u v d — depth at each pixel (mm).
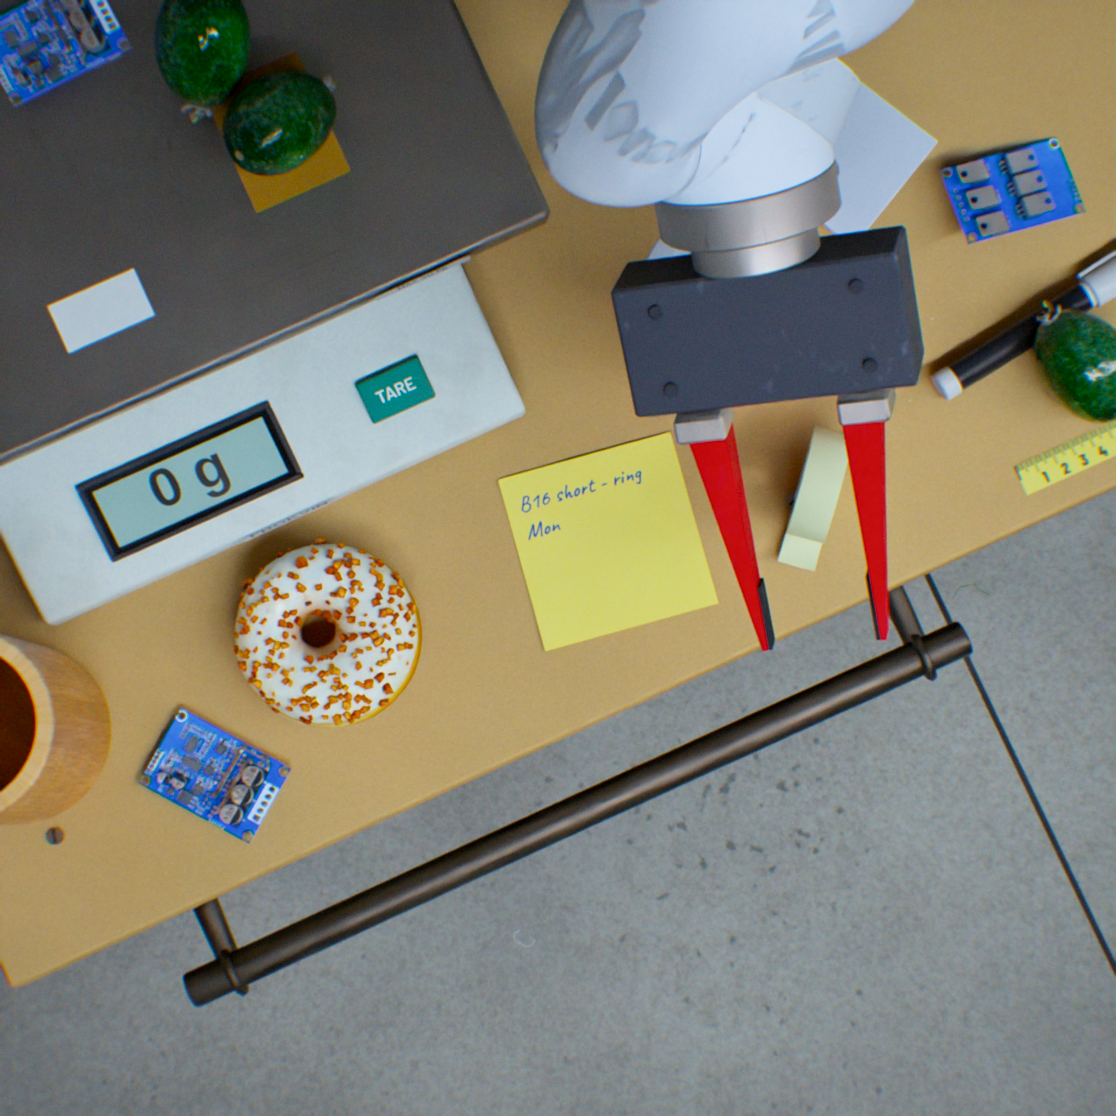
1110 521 2228
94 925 1322
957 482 1331
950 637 1369
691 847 2213
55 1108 2207
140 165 1294
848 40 996
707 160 1065
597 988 2205
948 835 2208
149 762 1329
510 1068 2201
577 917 2210
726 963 2204
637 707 2224
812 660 2224
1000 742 2214
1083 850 2204
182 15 1249
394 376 1304
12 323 1289
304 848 1323
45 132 1297
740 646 1326
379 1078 2203
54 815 1321
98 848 1325
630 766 2220
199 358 1285
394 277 1286
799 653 2225
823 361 1124
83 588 1312
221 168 1293
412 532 1335
